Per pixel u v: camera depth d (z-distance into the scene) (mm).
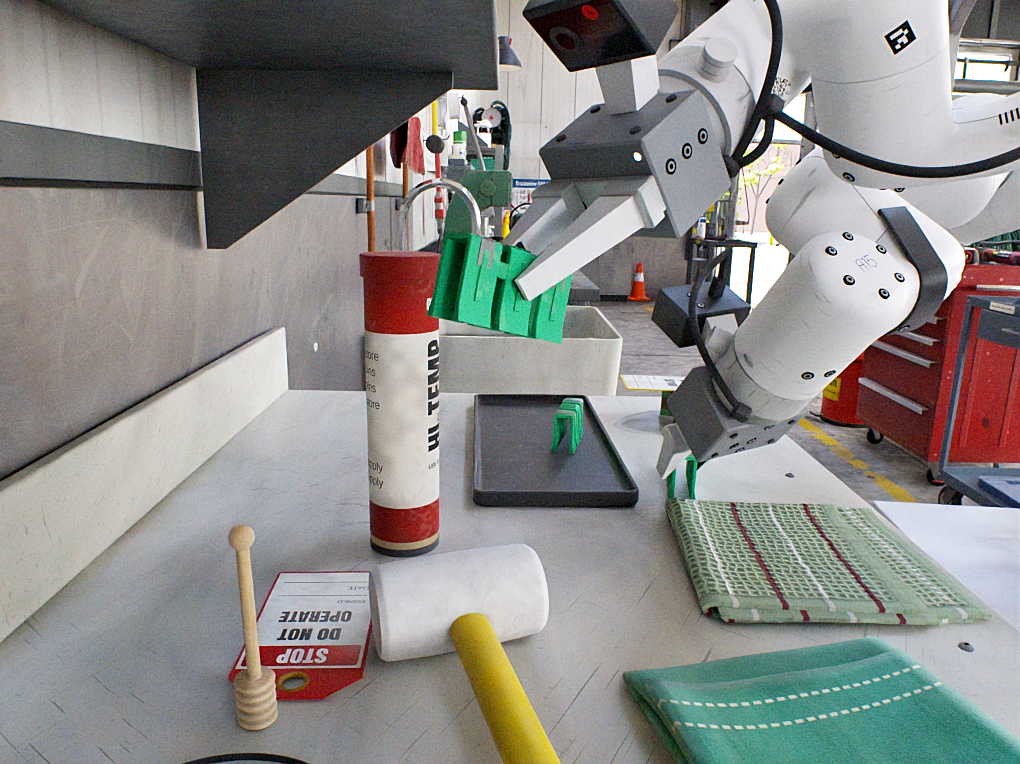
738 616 470
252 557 551
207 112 737
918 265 471
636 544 587
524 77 8786
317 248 1252
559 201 411
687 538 562
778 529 589
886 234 490
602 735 373
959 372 2734
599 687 411
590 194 413
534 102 8856
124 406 613
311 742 363
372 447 545
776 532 583
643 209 372
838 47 396
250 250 917
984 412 3060
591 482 705
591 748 364
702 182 398
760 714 368
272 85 732
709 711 366
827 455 3558
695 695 377
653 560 561
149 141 645
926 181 427
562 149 411
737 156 421
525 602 429
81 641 439
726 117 406
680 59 414
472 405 976
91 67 548
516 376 1718
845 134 429
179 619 466
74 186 537
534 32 8664
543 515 638
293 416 909
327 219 1319
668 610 491
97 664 418
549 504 652
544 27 393
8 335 463
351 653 431
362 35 570
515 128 8928
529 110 8878
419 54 643
